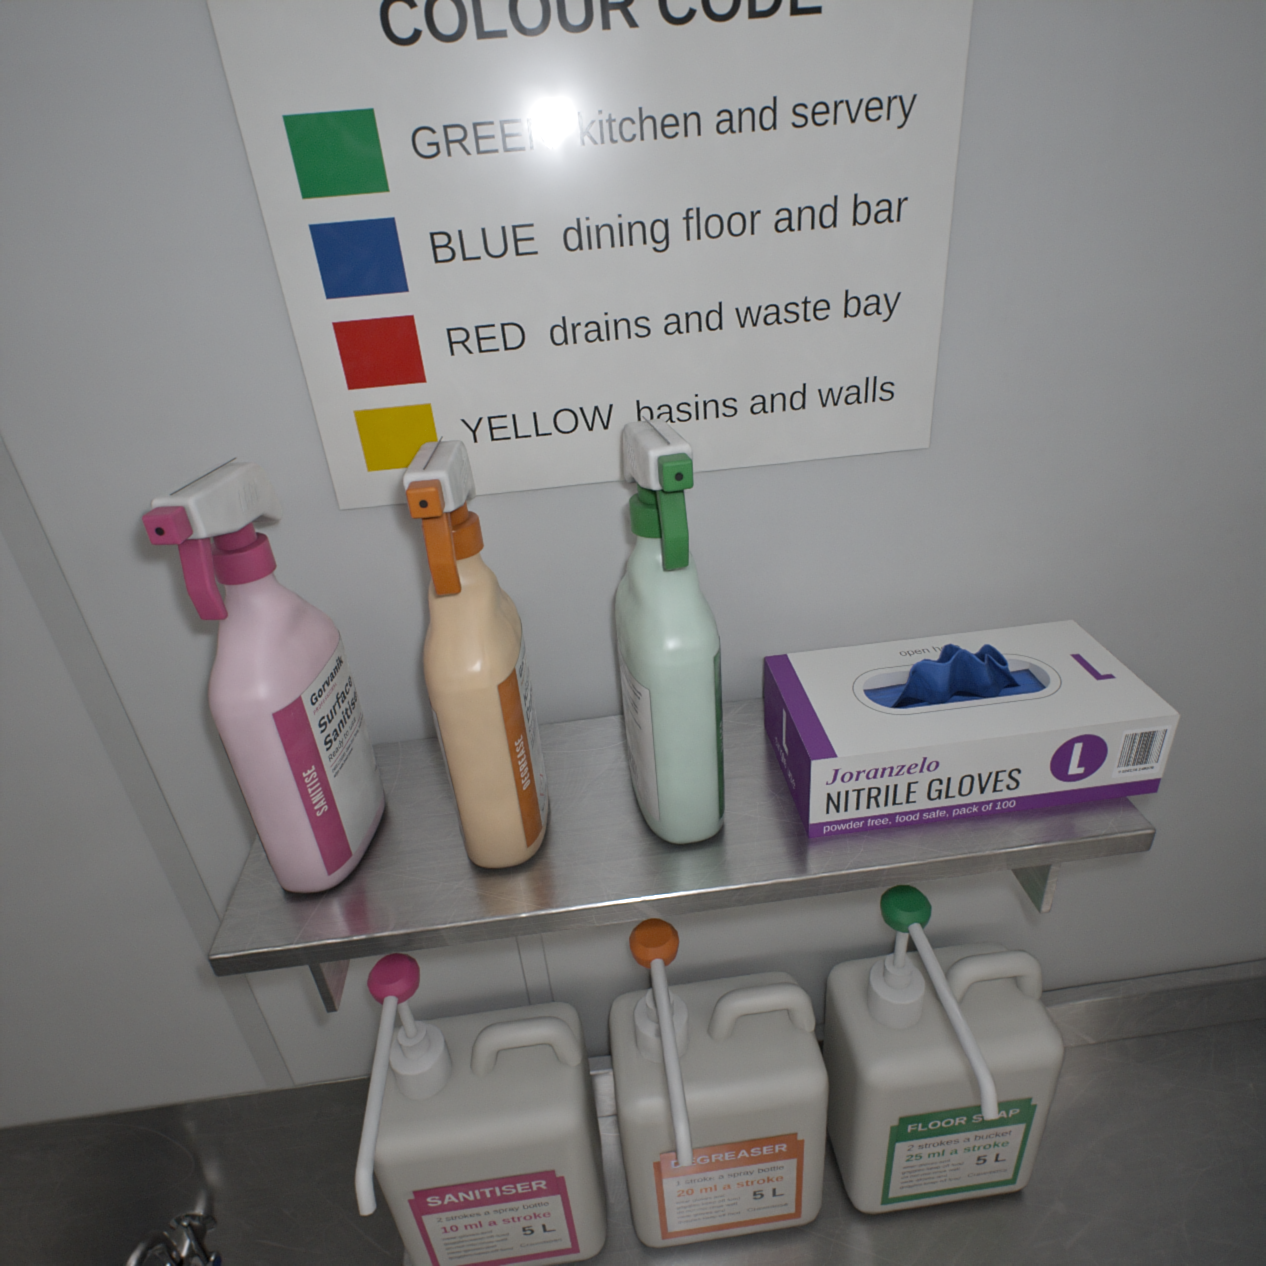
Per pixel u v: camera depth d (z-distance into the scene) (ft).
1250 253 1.883
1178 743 2.576
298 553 1.986
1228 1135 2.862
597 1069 2.949
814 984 2.944
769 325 1.837
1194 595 2.316
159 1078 2.821
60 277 1.660
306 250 1.672
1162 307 1.921
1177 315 1.933
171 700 2.138
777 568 2.139
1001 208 1.782
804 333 1.853
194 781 2.264
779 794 1.973
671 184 1.684
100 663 2.063
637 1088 2.355
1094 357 1.960
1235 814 2.754
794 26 1.579
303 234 1.658
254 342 1.754
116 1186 3.063
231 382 1.787
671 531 1.501
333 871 1.787
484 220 1.680
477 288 1.739
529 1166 2.354
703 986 2.626
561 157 1.641
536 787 1.814
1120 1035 3.163
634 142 1.642
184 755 2.221
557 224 1.697
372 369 1.794
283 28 1.500
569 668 2.217
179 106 1.548
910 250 1.793
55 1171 2.984
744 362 1.869
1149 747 1.821
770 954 2.844
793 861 1.790
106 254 1.649
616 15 1.542
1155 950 3.055
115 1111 2.878
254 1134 3.002
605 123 1.622
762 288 1.798
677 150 1.657
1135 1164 2.805
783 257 1.772
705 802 1.791
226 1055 2.801
